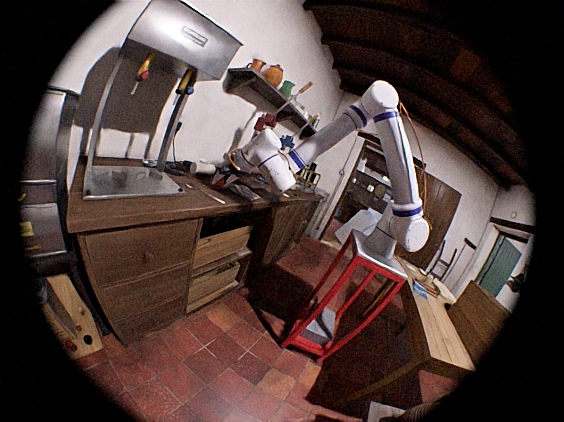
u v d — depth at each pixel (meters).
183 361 0.572
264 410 0.428
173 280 0.647
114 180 0.422
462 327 0.355
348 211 5.476
